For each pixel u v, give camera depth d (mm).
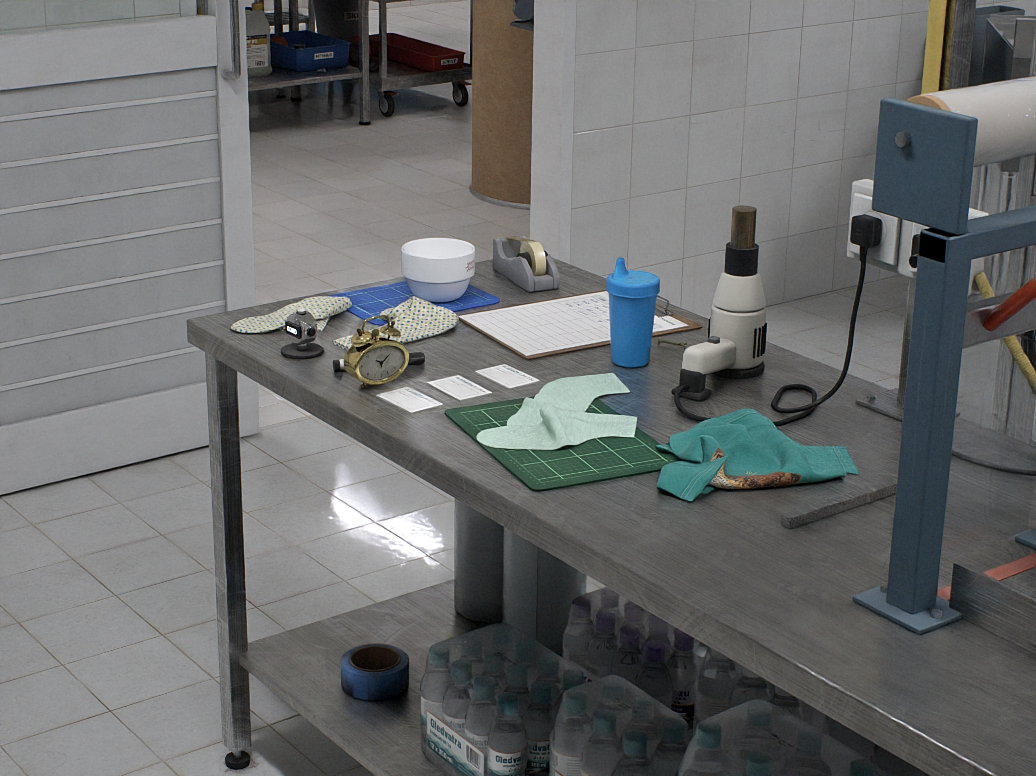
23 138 4067
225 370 2984
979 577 2032
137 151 4237
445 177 7076
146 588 3868
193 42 4227
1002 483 2418
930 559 2050
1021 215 1998
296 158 7316
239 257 4462
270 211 6590
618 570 2184
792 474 2391
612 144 5124
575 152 5055
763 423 2552
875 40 5622
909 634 2030
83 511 4217
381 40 7850
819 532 2269
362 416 2600
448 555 4036
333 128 7808
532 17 5211
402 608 3326
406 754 2876
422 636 3230
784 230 5626
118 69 4138
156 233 4323
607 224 5198
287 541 4090
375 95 8433
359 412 2614
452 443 2514
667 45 5139
